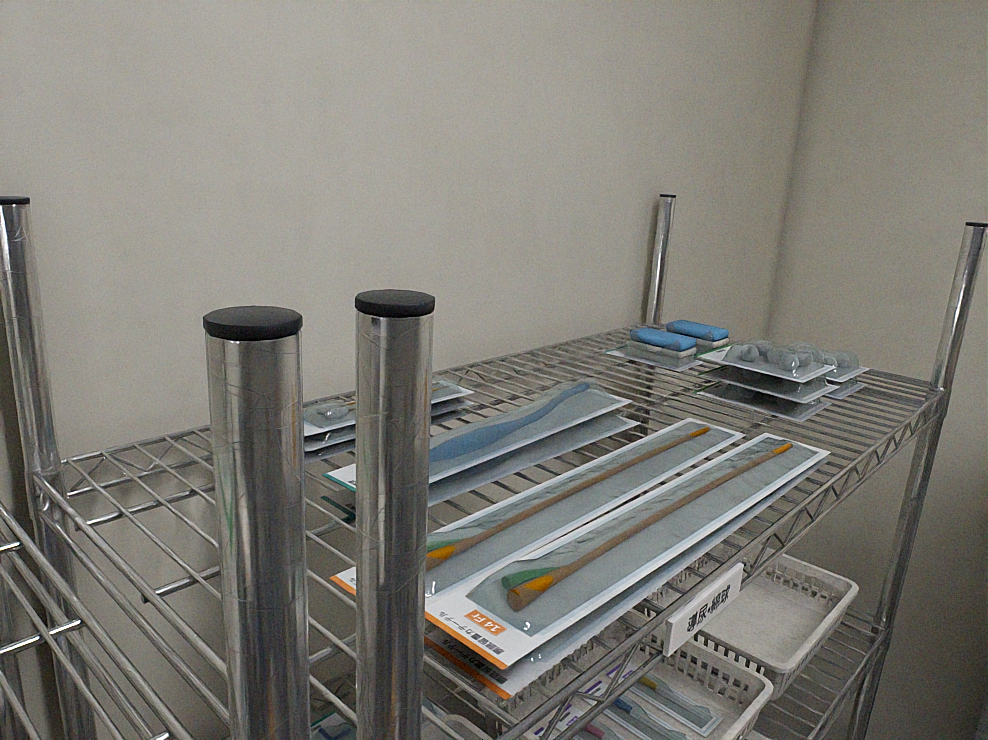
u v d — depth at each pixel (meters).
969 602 1.428
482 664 0.369
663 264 1.152
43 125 0.530
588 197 1.031
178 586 0.430
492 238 0.907
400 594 0.247
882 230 1.425
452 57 0.794
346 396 0.768
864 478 0.697
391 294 0.232
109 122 0.562
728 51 1.221
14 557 0.491
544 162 0.945
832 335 1.525
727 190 1.331
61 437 0.589
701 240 1.302
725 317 1.448
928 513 1.453
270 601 0.207
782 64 1.379
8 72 0.507
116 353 0.606
